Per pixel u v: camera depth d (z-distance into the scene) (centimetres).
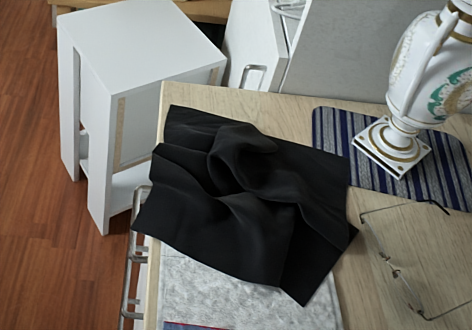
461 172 75.4
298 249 62.4
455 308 57.4
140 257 67.4
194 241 61.4
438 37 57.2
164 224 62.7
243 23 113.5
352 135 78.4
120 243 142.9
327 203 68.4
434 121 67.0
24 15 214.7
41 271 134.4
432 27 62.2
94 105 119.7
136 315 78.2
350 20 75.1
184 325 53.8
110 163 124.0
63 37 126.8
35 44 201.7
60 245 140.4
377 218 67.8
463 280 62.5
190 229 62.6
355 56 79.4
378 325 57.1
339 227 64.5
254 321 55.4
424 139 79.6
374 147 74.7
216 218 63.7
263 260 58.6
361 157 75.2
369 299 59.3
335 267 61.8
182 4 153.1
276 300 57.4
